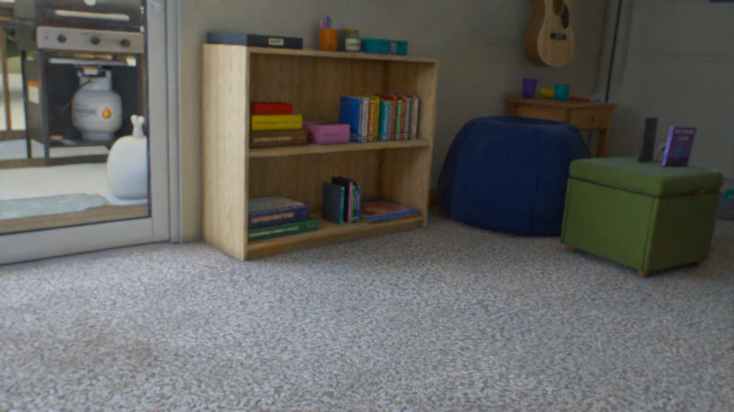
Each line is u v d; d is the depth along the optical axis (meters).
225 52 2.386
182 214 2.624
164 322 1.886
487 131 3.096
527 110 3.735
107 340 1.752
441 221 3.253
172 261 2.418
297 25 2.790
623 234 2.586
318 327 1.915
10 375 1.543
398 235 2.951
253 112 2.498
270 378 1.602
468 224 3.162
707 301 2.331
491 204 3.017
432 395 1.567
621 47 4.297
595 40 4.342
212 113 2.514
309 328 1.904
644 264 2.519
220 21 2.554
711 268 2.732
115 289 2.114
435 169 3.568
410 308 2.102
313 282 2.286
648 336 1.992
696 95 3.970
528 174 2.966
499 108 3.823
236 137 2.394
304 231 2.682
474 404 1.537
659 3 4.078
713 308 2.265
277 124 2.536
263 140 2.489
